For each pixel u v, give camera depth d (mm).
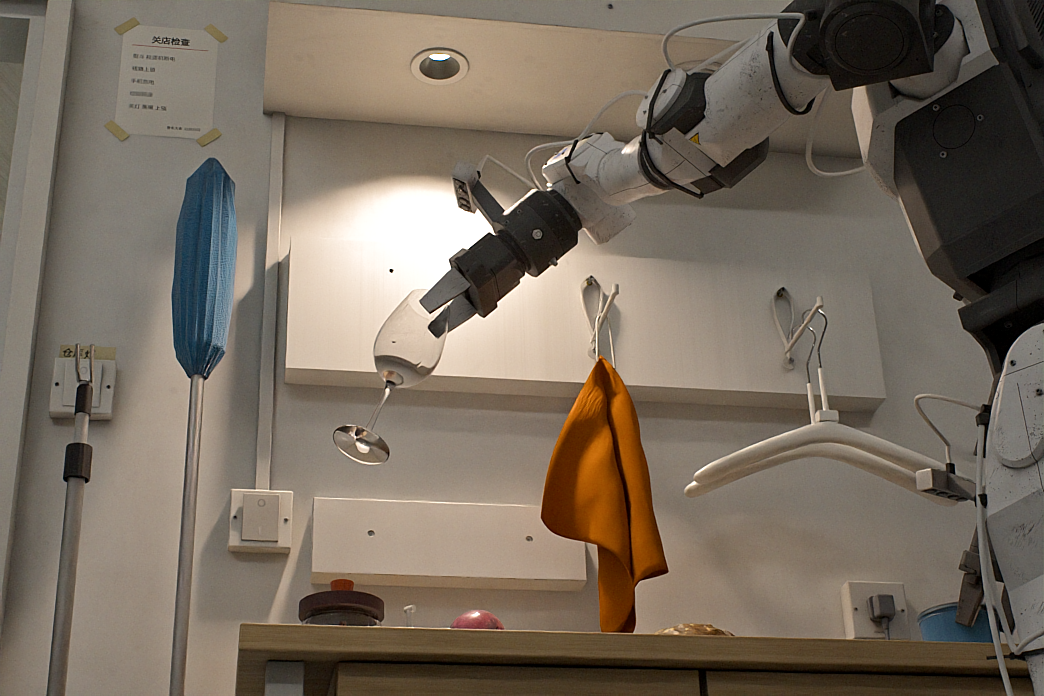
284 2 2404
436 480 2409
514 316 2498
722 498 2472
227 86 2661
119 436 2359
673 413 2524
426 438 2437
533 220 2049
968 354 2663
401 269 2502
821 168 2784
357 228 2581
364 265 2495
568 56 2539
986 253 1646
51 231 2490
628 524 2272
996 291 1648
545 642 1796
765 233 2705
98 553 2276
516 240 2046
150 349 2429
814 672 1866
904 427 2581
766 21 2539
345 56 2524
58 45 2580
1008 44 1689
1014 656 1518
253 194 2578
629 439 2330
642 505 2267
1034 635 1489
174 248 2511
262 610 2278
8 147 5205
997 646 1506
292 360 2403
